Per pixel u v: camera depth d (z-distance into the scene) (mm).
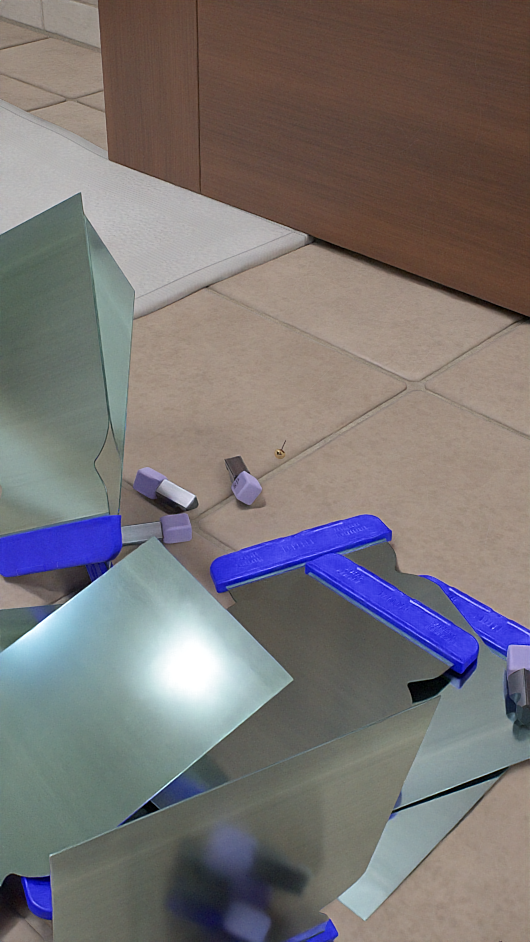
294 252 879
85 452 518
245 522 605
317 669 499
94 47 1316
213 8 849
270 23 820
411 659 506
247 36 839
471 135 748
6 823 421
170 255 852
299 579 550
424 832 445
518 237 758
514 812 455
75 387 522
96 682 451
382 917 417
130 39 923
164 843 269
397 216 819
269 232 889
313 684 491
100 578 486
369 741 284
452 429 681
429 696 498
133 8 905
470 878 430
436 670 501
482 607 543
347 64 790
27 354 547
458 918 417
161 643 454
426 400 707
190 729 424
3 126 1077
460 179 769
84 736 436
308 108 830
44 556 538
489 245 776
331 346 765
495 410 699
